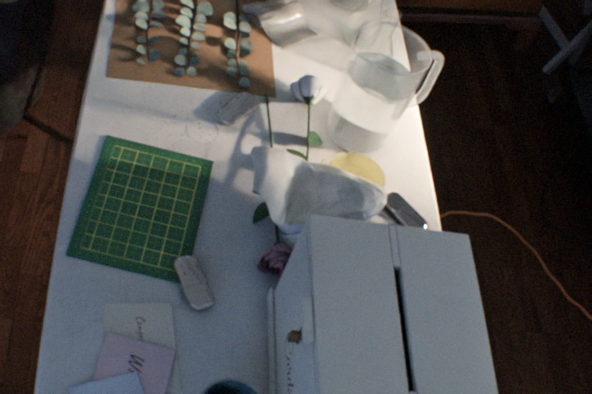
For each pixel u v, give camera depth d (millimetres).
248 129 1359
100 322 1066
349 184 1210
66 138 2204
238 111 1361
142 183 1227
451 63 2879
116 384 1010
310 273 962
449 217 2395
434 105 2701
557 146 2751
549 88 2960
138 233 1169
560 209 2552
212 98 1383
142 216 1189
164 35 1453
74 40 2456
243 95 1388
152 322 1086
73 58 2405
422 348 927
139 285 1119
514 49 3046
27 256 1941
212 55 1451
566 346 2205
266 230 1237
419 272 997
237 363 1084
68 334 1042
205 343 1090
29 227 1994
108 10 1461
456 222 2390
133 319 1081
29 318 1839
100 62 1370
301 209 1227
